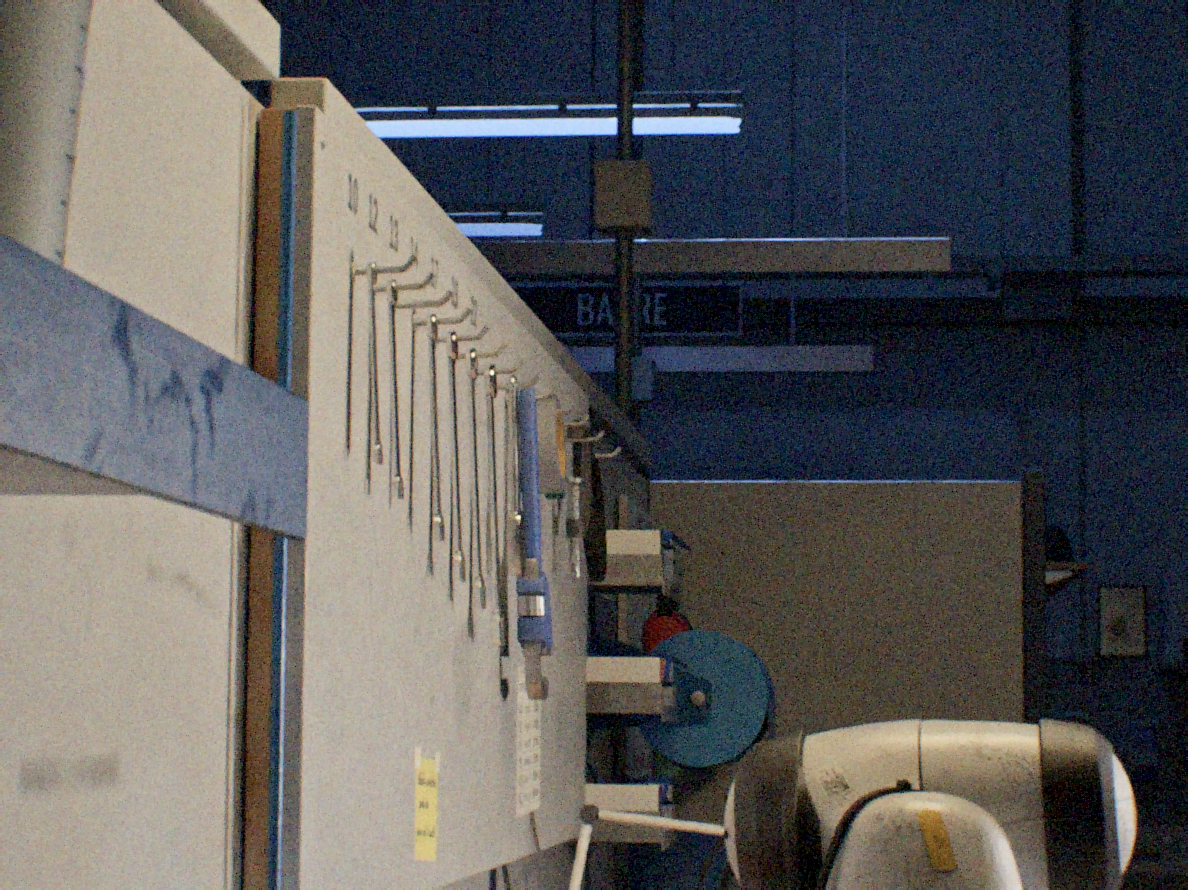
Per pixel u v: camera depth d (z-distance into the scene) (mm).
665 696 4197
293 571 2068
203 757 1951
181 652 1892
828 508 5480
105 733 1708
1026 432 11380
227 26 2004
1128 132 11475
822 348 8944
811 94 11607
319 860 2108
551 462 3214
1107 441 11348
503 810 3103
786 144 11594
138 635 1784
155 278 1828
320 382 2119
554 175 11666
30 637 1559
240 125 2067
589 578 4098
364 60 11791
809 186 11567
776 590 5472
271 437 907
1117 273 11135
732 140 11616
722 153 11613
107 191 1715
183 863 1894
